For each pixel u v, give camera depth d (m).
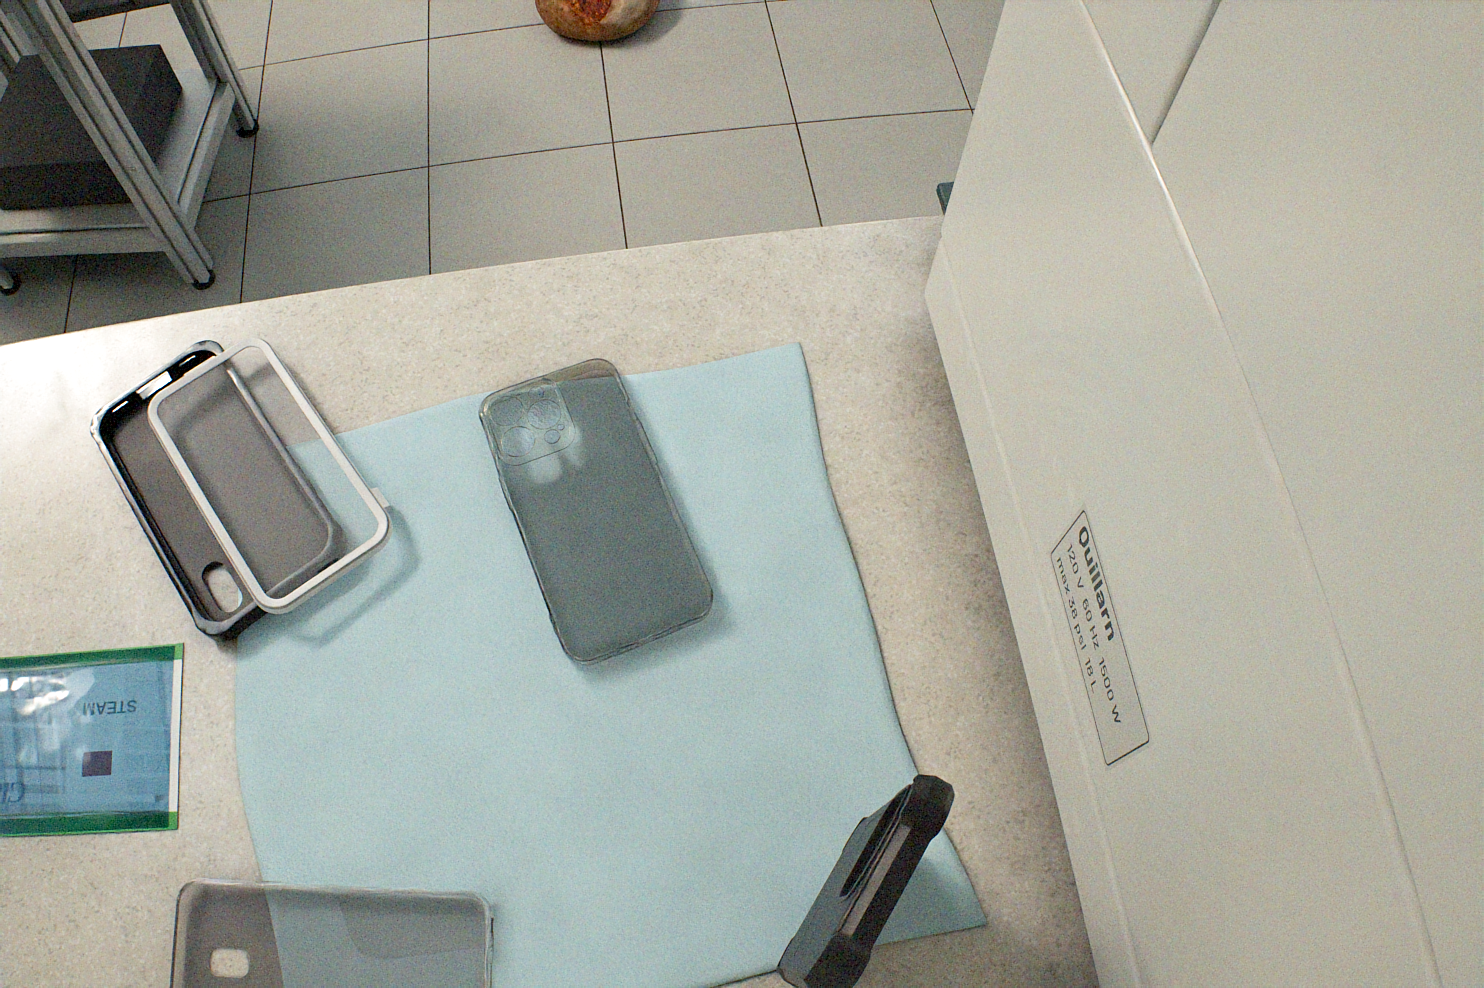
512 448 0.556
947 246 0.521
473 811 0.480
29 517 0.530
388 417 0.562
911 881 0.474
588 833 0.479
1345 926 0.252
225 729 0.490
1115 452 0.366
